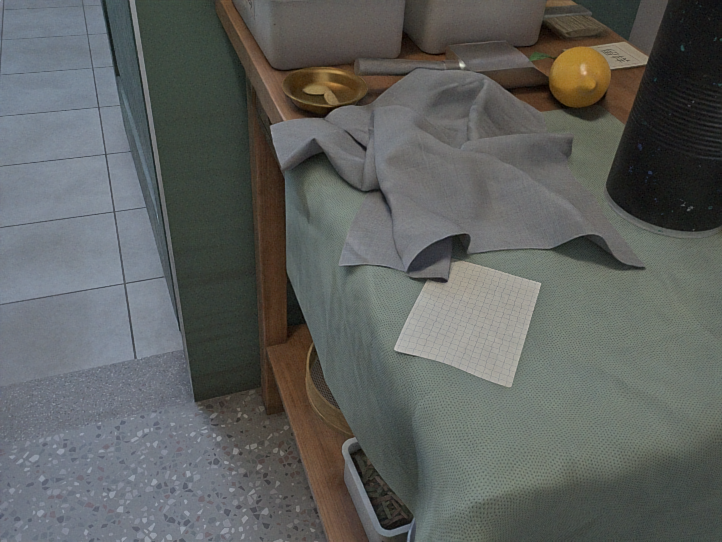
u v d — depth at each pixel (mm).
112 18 1696
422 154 558
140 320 1592
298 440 1133
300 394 1204
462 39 800
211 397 1434
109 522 1222
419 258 513
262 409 1423
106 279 1689
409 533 849
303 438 1136
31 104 2305
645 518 438
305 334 1313
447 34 790
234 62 1003
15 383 1437
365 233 531
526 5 799
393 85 705
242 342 1364
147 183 1622
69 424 1369
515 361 447
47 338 1535
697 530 472
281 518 1245
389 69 699
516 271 516
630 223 572
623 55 829
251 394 1450
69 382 1447
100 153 2109
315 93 701
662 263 534
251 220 1187
